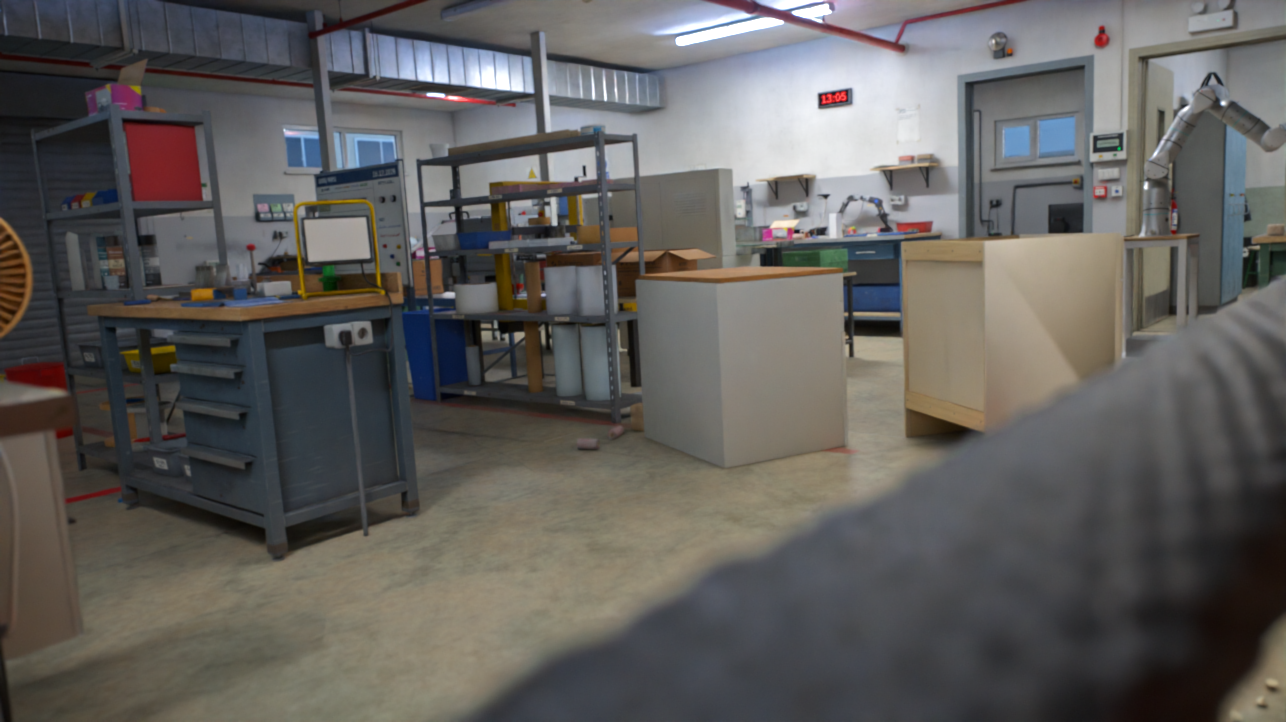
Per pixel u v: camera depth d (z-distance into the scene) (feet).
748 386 12.573
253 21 20.823
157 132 12.656
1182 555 1.014
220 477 10.294
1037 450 1.401
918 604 0.895
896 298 25.733
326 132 21.956
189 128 12.981
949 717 0.700
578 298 16.309
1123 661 0.792
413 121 37.904
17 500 4.838
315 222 10.240
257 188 32.945
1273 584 1.132
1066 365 11.990
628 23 24.802
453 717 0.793
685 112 31.758
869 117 27.569
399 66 23.833
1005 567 0.958
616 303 16.355
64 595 5.029
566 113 35.250
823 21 23.121
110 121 12.427
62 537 5.014
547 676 0.878
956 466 1.375
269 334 9.723
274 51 21.233
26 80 26.686
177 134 12.860
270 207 33.335
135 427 14.452
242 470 9.939
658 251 17.031
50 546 4.966
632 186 15.981
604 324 16.612
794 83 28.981
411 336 19.361
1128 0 22.873
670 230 23.105
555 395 17.182
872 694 0.741
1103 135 23.437
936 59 26.070
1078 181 36.684
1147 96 23.618
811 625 0.874
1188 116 15.851
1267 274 14.495
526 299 18.762
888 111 27.171
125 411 12.014
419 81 24.511
